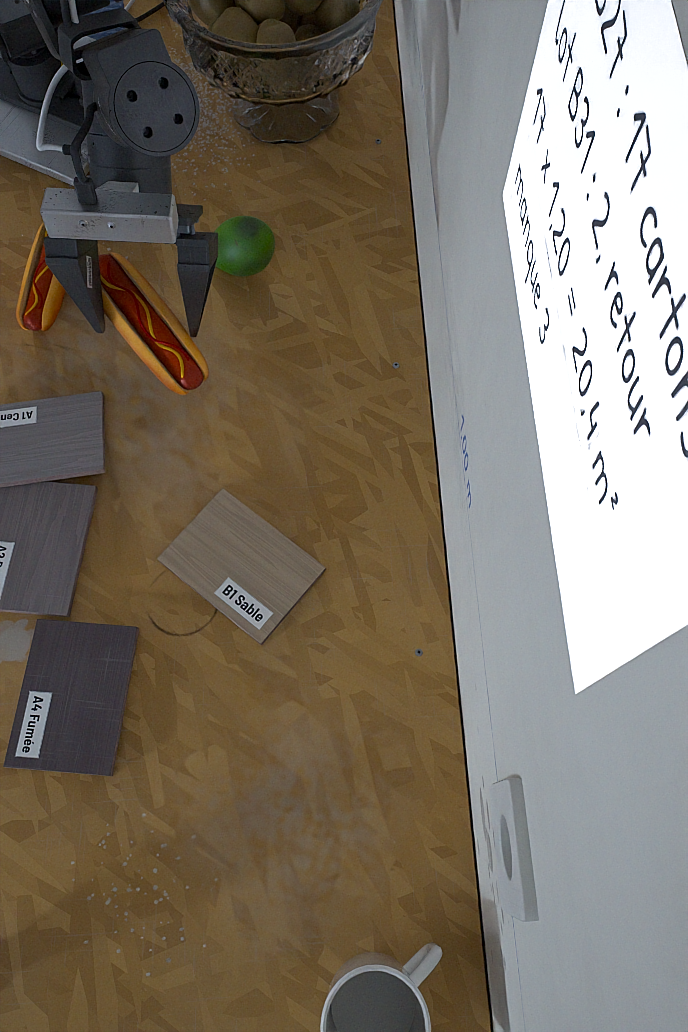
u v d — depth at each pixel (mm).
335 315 960
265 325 956
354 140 1055
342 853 751
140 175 630
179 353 722
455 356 732
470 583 708
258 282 977
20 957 723
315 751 784
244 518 860
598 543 351
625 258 304
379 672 810
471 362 650
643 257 287
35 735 781
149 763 780
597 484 349
